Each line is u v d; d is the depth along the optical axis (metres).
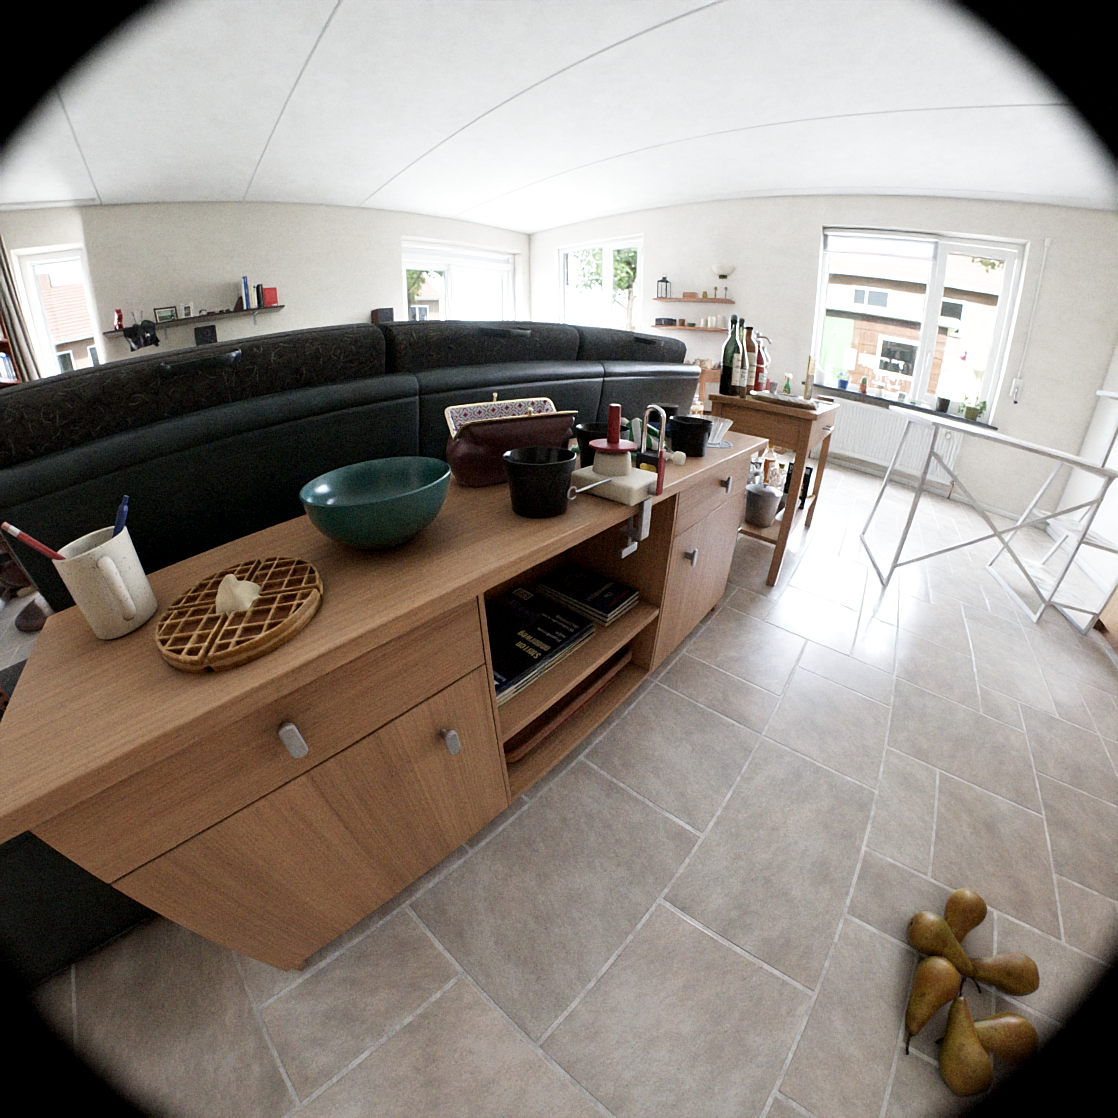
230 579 0.309
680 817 0.738
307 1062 0.312
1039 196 1.335
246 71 1.023
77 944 0.309
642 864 0.653
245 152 1.687
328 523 0.379
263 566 0.382
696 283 3.715
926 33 0.699
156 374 0.392
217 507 0.494
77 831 0.178
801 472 1.292
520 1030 0.396
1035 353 1.863
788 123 1.626
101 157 1.162
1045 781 0.597
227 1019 0.333
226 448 0.467
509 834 0.716
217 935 0.292
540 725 0.806
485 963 0.489
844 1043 0.318
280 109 1.381
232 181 1.989
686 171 2.599
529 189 3.194
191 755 0.254
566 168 2.719
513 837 0.710
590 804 0.778
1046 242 1.477
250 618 0.303
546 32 1.120
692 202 3.290
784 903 0.543
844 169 1.980
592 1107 0.298
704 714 0.987
